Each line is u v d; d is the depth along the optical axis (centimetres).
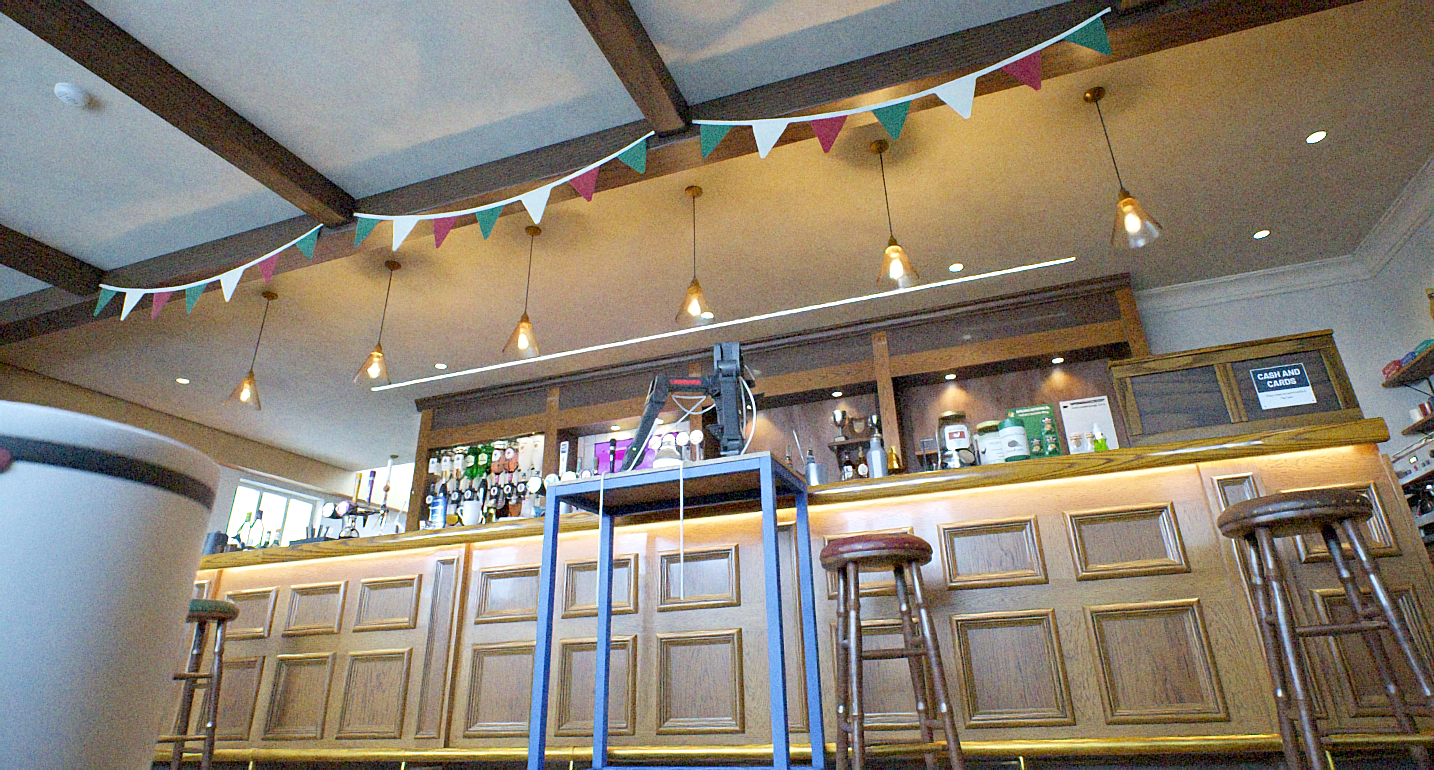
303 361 543.5
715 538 278.2
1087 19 269.4
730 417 246.1
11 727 50.4
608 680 252.6
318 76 295.3
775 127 296.6
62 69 286.2
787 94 302.4
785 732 190.7
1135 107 329.8
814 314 504.8
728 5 272.3
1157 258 452.9
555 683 277.1
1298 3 257.4
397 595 315.8
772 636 200.3
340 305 468.2
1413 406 426.8
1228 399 235.6
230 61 286.4
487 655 291.0
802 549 242.6
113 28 266.6
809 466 287.1
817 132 288.8
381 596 318.3
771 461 220.1
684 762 250.5
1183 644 219.5
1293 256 456.7
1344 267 462.3
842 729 205.9
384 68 293.0
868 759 233.0
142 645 59.9
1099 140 349.6
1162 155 361.6
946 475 249.1
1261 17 262.6
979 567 245.7
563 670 276.3
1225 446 225.2
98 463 58.3
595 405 566.0
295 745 303.2
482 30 278.1
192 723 324.3
